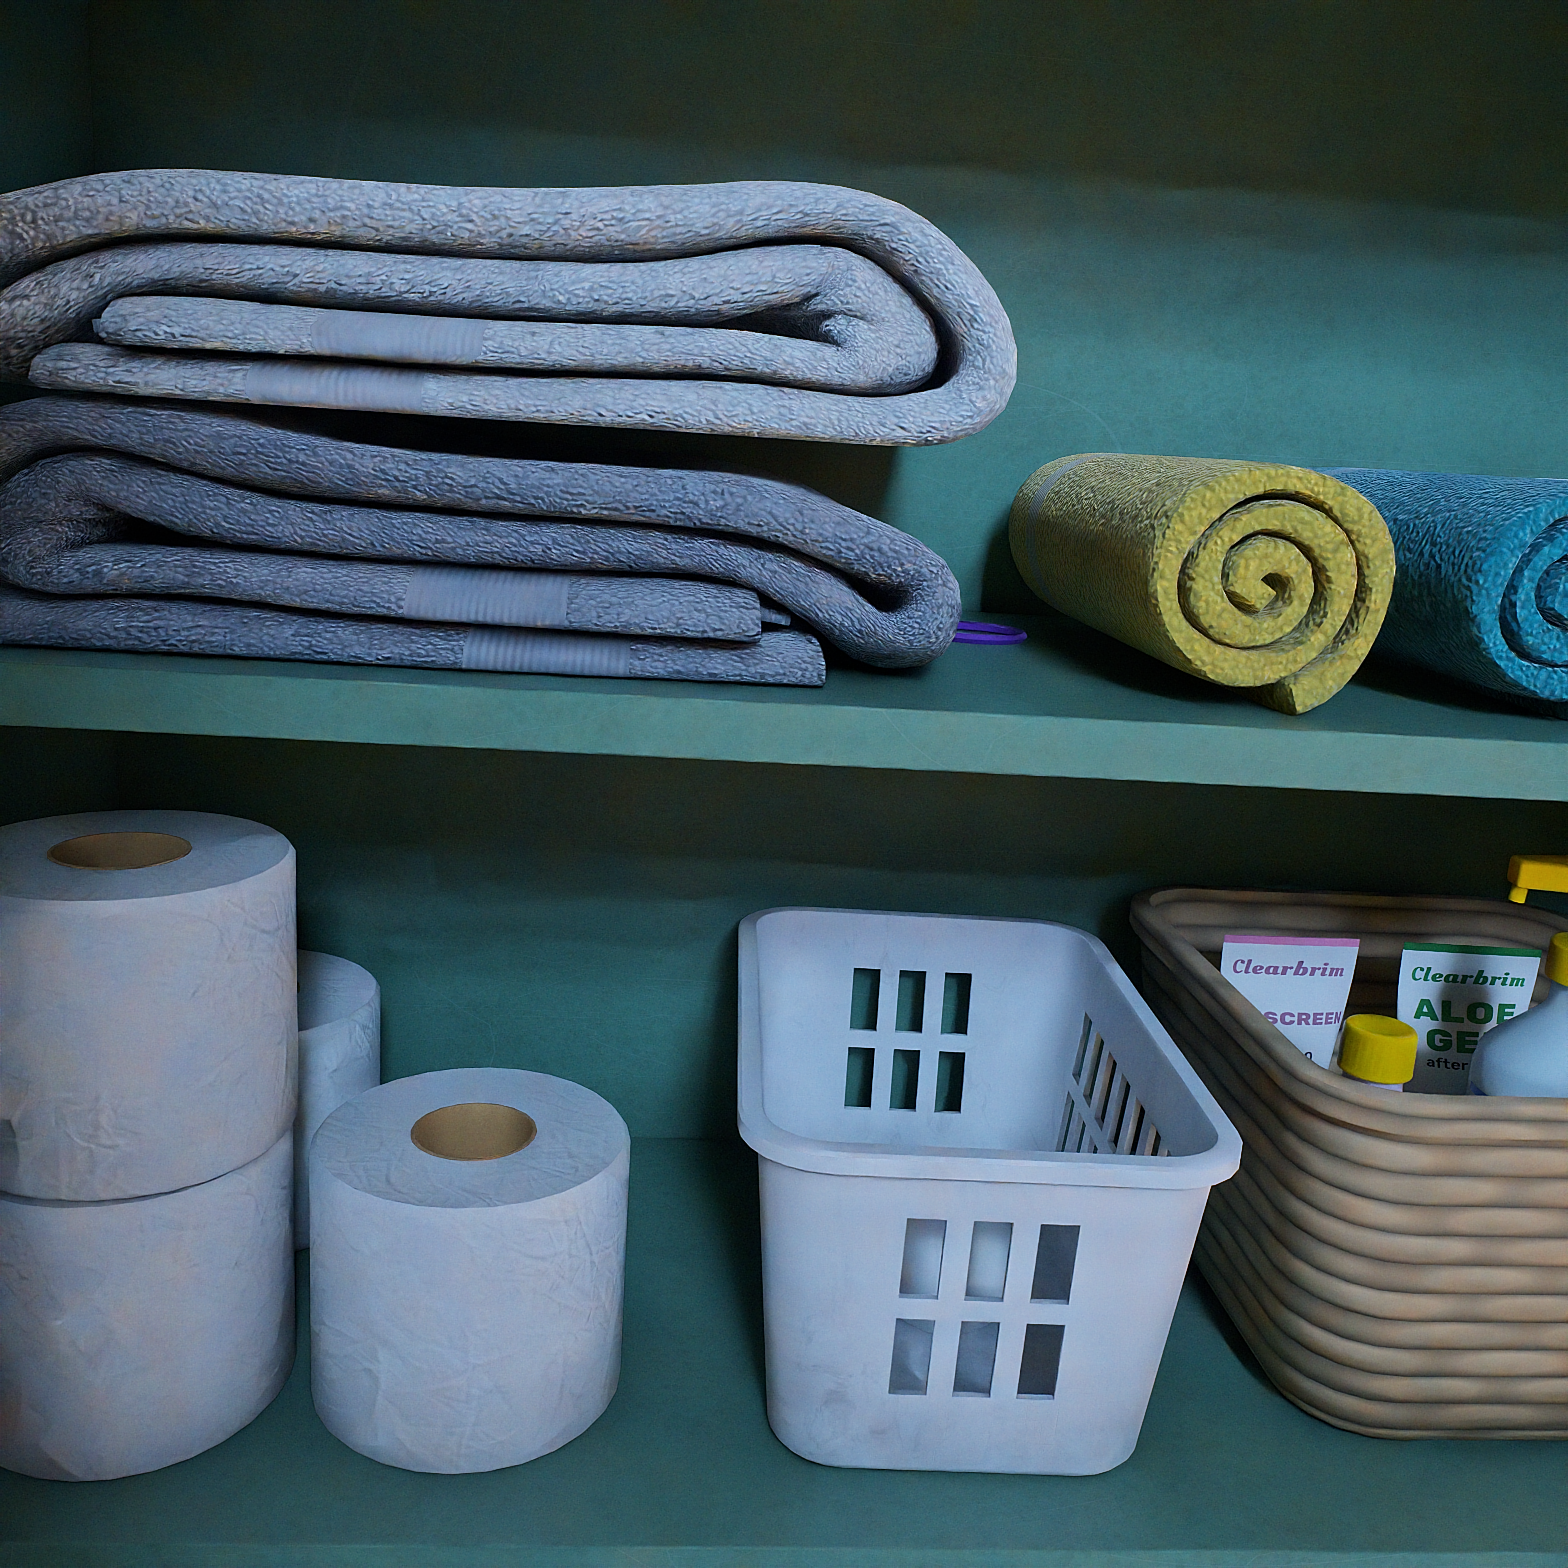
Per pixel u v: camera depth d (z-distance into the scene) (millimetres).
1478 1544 497
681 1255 639
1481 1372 528
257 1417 520
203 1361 491
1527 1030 566
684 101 634
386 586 431
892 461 675
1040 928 703
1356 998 718
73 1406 474
